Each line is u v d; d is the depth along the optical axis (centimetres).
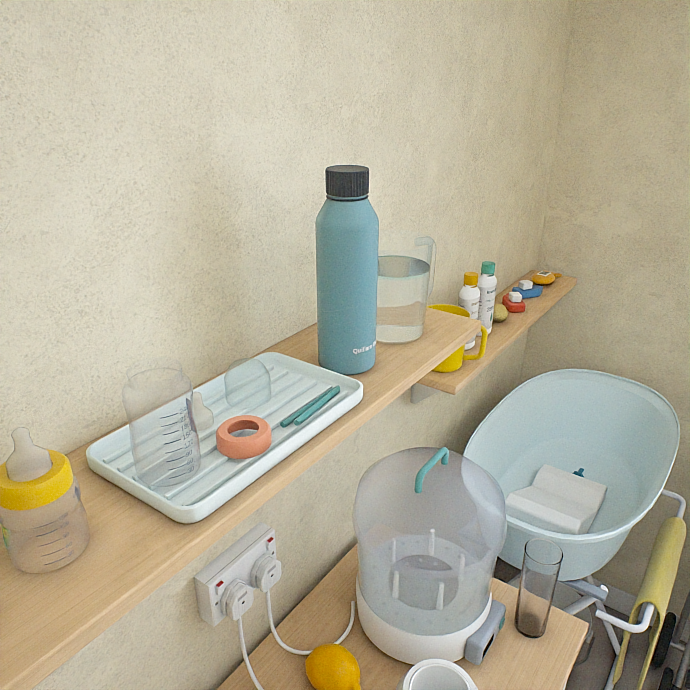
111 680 82.9
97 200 63.0
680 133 156.7
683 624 189.0
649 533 201.4
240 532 98.5
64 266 61.9
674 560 150.4
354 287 78.1
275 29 77.0
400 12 97.8
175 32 65.4
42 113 56.3
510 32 132.7
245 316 86.2
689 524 192.3
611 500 164.0
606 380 183.3
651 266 172.0
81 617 48.1
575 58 164.6
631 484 169.6
